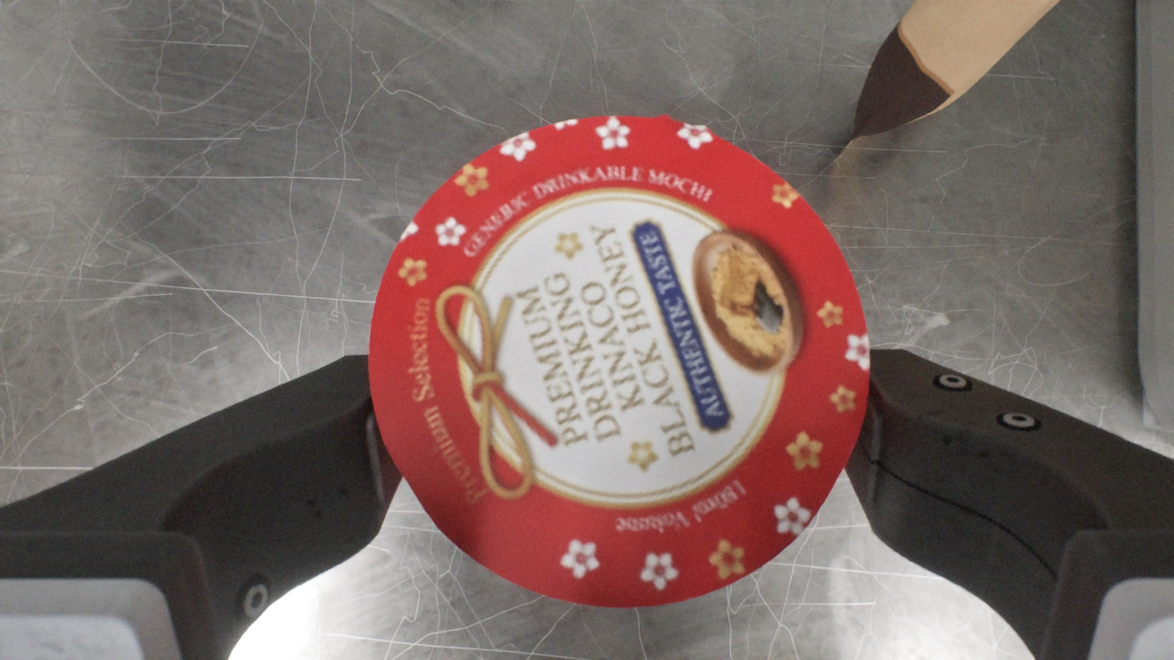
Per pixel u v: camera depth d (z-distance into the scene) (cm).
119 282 23.0
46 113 24.2
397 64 25.0
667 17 25.7
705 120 24.9
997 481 10.2
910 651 21.5
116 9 25.0
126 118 24.2
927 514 11.0
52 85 24.4
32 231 23.3
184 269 23.2
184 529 9.3
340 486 11.4
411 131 24.5
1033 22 17.7
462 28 25.3
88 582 6.3
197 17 25.1
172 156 24.0
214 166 24.0
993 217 24.5
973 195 24.6
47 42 24.7
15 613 6.0
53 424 22.1
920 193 24.6
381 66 24.9
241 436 10.6
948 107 25.3
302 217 23.7
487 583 21.5
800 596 21.7
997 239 24.3
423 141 24.4
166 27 25.0
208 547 9.8
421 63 25.0
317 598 21.3
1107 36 26.1
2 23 24.8
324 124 24.4
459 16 25.4
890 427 11.2
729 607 21.6
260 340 22.8
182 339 22.7
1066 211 24.6
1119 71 25.8
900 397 11.3
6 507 9.1
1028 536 9.9
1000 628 21.7
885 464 11.4
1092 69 25.8
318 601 21.2
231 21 25.1
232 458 10.1
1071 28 26.1
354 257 23.5
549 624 21.3
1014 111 25.3
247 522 10.5
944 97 20.3
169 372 22.5
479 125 24.6
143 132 24.1
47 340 22.6
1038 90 25.6
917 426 10.8
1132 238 24.5
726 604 21.6
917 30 19.2
